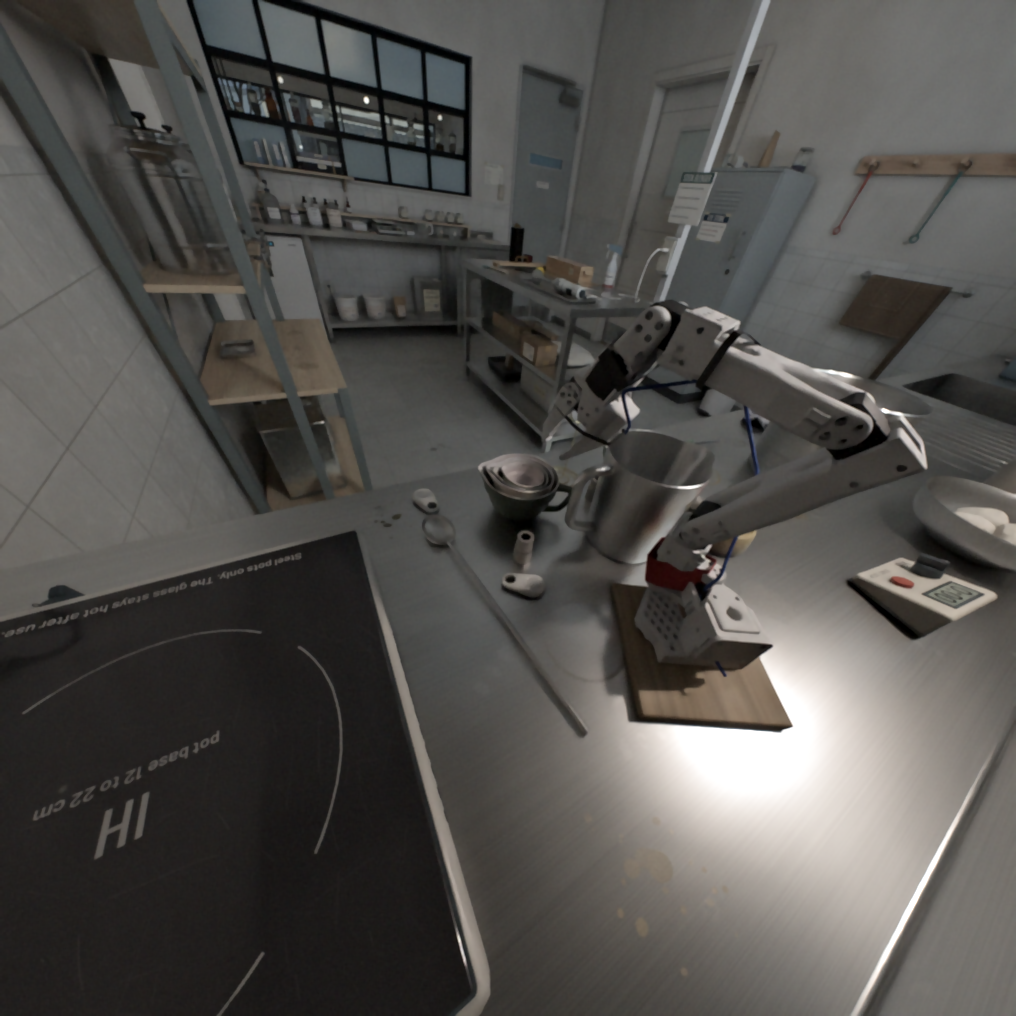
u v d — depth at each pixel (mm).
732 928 210
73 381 580
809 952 206
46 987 138
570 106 3363
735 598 299
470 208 3516
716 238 2386
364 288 3530
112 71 1059
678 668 318
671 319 230
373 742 210
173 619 253
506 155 3379
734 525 251
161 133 801
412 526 433
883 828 255
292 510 431
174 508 776
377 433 2165
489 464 438
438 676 302
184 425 955
